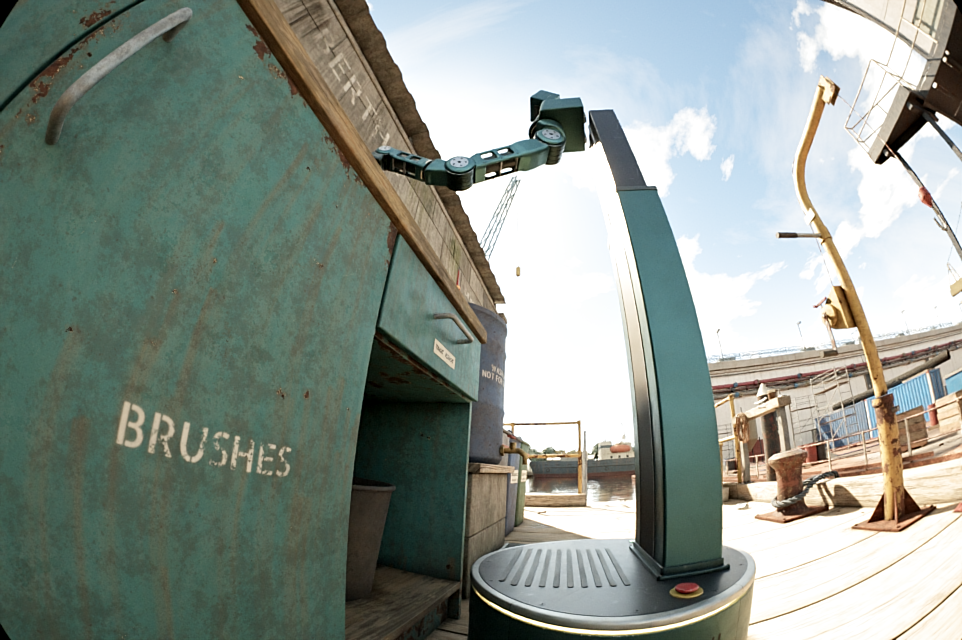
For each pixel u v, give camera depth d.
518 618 0.317
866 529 0.519
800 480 1.188
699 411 0.460
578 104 0.925
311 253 0.337
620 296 0.793
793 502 1.133
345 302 0.397
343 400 0.376
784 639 0.269
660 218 0.638
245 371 0.243
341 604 0.289
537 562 0.521
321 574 0.276
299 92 0.299
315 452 0.316
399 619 0.440
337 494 0.337
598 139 0.827
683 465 0.432
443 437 0.884
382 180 0.471
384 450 0.912
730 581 0.281
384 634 0.374
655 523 0.446
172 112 0.149
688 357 0.503
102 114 0.090
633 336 0.668
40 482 0.052
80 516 0.073
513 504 2.028
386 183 0.483
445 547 0.745
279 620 0.200
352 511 0.536
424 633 0.527
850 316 0.869
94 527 0.080
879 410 0.650
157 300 0.162
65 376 0.086
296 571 0.245
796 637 0.253
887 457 0.558
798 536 0.817
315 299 0.343
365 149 0.422
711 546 0.361
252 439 0.239
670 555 0.375
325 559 0.290
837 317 0.935
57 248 0.080
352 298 0.412
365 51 1.449
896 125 2.109
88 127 0.082
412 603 0.523
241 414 0.232
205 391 0.199
